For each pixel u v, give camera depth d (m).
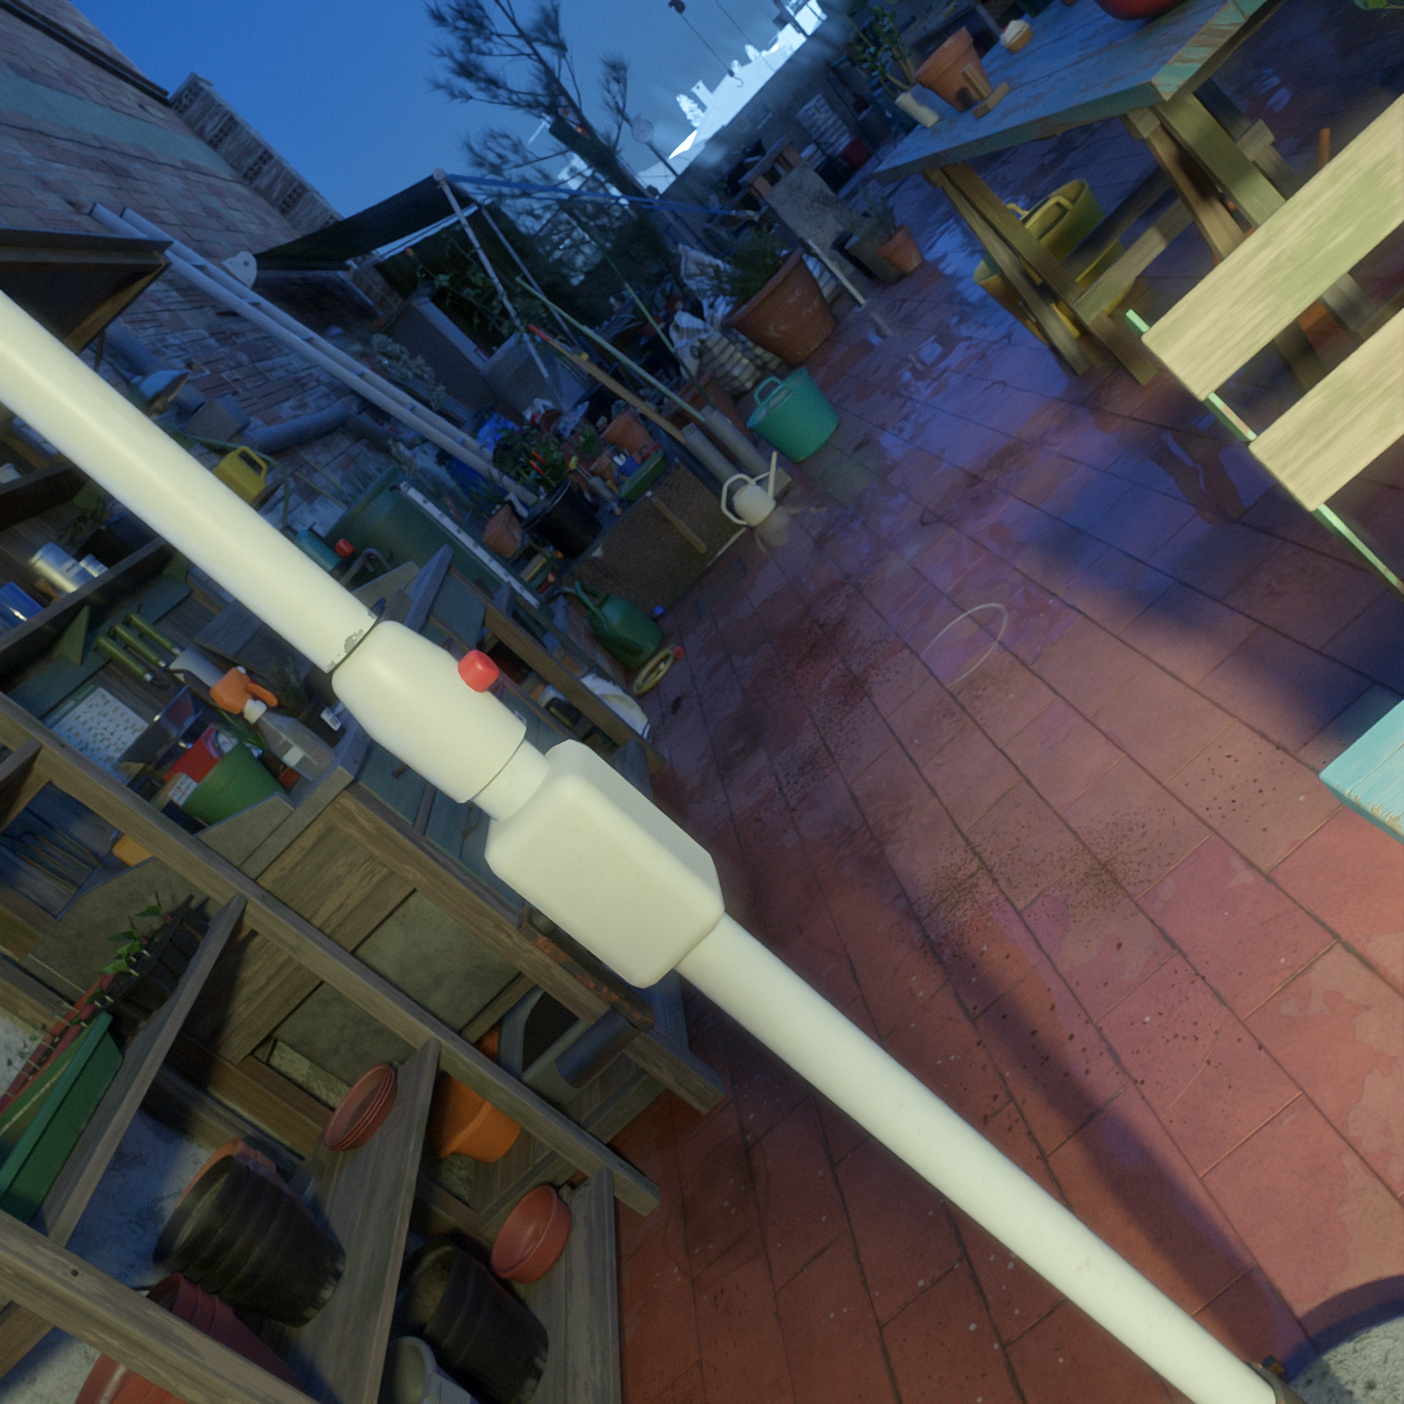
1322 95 3.354
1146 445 2.661
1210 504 2.288
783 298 6.093
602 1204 1.917
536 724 2.881
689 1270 1.864
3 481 2.635
